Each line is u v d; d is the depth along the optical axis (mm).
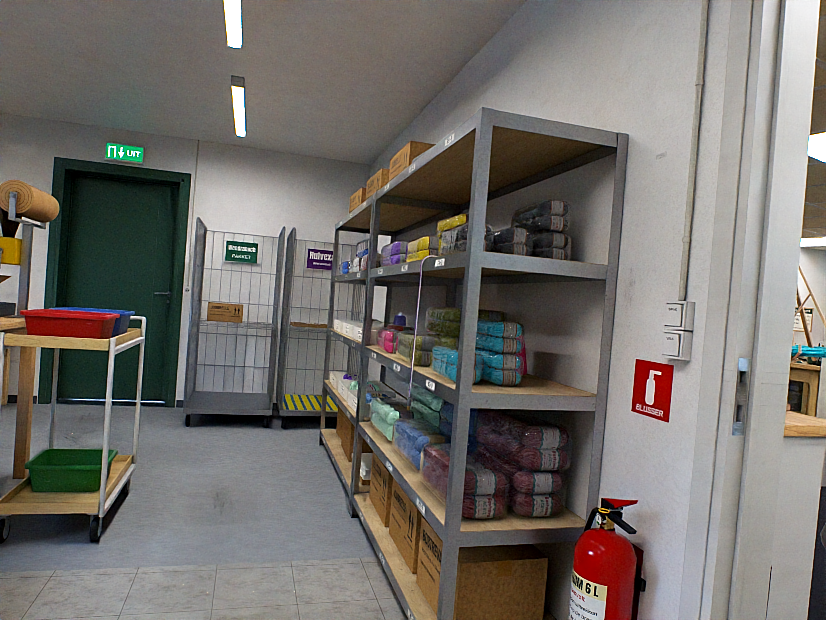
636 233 1639
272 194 5416
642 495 1535
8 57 3535
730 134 1313
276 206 5430
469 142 1888
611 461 1675
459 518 1597
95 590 2042
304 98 3901
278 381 5397
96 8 2813
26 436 3090
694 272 1411
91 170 4981
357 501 2841
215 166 5267
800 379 4487
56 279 4939
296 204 5480
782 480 1719
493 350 1824
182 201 5189
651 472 1508
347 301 5604
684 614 1342
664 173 1541
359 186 5639
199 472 3456
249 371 5420
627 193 1692
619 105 1759
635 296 1624
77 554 2298
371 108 4002
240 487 3251
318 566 2370
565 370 1953
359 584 2247
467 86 3107
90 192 5180
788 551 1738
